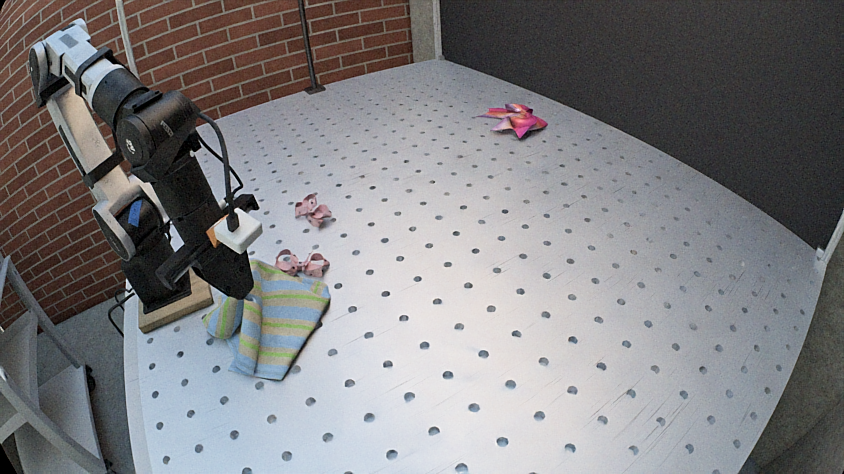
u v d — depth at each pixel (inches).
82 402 38.58
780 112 20.04
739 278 19.31
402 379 16.63
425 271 21.94
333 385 16.44
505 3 41.43
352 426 14.84
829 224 18.28
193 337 18.46
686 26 24.51
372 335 18.97
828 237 18.58
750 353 15.14
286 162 33.30
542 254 22.46
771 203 23.35
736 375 14.39
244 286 17.10
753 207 24.83
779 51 17.96
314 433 14.54
